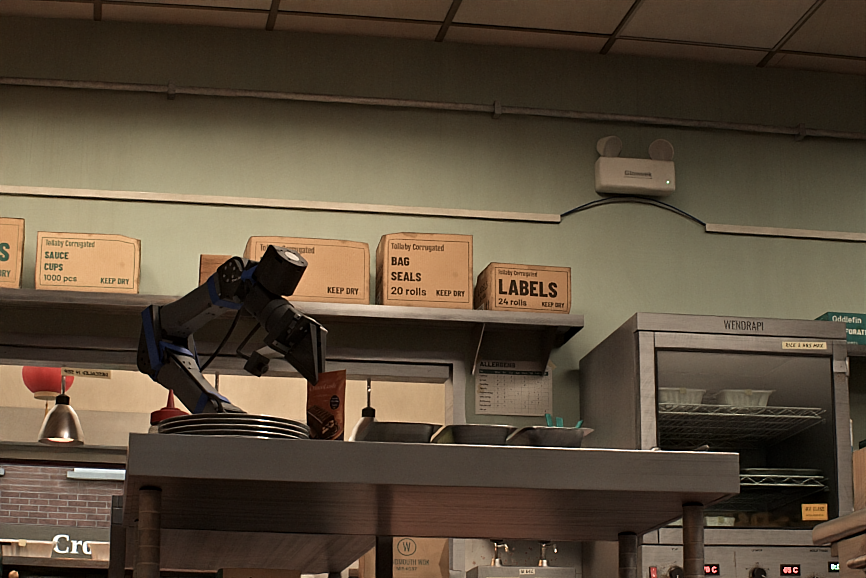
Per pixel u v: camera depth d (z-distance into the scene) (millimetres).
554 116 6614
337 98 6428
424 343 6319
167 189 6293
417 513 2937
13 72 6299
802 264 6644
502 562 6177
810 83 6835
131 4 6265
